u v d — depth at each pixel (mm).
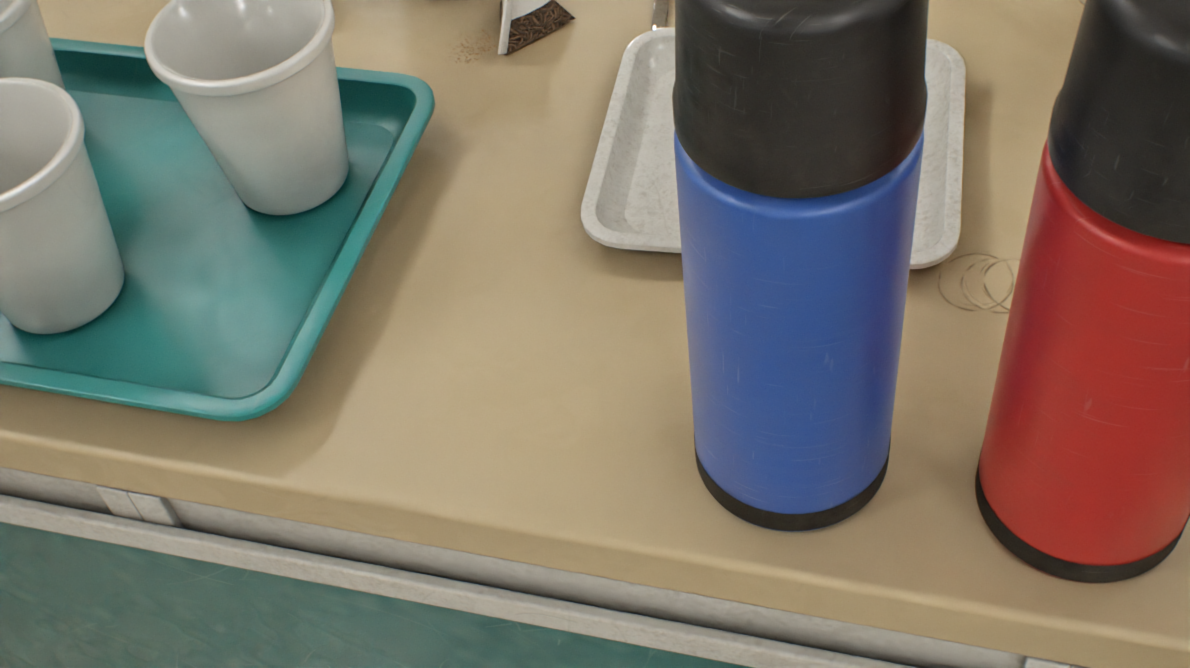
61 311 611
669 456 556
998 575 508
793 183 386
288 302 625
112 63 731
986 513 514
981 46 702
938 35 711
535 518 542
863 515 529
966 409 557
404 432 576
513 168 675
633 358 590
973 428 551
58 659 773
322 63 609
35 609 722
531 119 697
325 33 600
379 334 612
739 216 403
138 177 690
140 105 727
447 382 591
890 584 509
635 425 567
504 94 712
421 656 641
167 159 697
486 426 574
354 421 582
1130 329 396
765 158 383
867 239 408
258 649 686
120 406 599
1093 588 501
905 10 357
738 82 368
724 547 526
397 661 653
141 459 580
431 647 630
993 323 585
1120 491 454
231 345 611
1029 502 481
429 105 677
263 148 619
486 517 545
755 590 530
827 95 364
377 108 701
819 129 373
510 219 652
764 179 387
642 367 587
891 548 519
